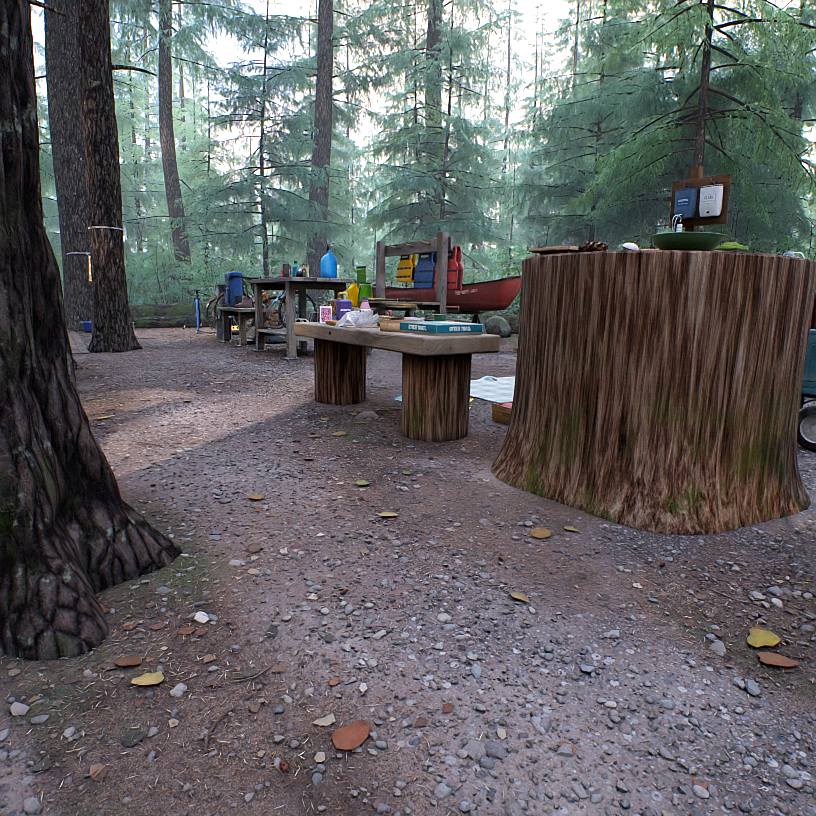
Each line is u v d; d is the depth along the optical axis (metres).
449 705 0.790
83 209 8.528
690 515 1.402
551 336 1.611
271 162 16.254
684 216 4.934
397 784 0.649
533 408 1.708
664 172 9.930
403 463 1.970
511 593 1.101
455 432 2.302
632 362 1.428
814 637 0.942
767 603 1.056
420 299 8.544
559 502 1.605
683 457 1.418
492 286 7.483
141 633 0.938
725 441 1.409
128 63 17.193
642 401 1.433
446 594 1.100
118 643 0.906
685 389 1.392
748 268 1.324
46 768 0.645
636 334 1.412
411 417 2.295
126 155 21.446
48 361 0.997
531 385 1.716
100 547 1.080
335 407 2.970
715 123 7.914
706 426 1.401
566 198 11.728
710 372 1.376
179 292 16.380
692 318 1.357
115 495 1.139
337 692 0.816
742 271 1.323
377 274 6.903
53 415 1.003
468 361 2.298
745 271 1.326
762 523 1.464
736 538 1.374
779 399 1.436
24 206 0.938
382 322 2.381
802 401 2.314
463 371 2.272
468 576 1.180
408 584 1.143
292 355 5.174
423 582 1.148
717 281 1.330
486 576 1.175
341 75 17.175
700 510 1.410
